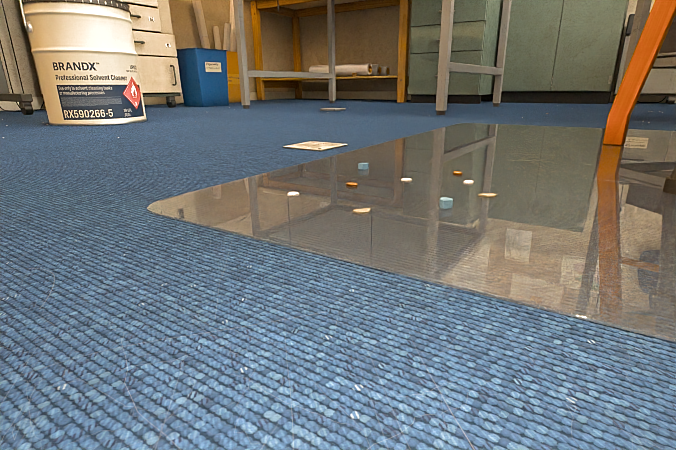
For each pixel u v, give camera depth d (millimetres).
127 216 411
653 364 189
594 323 221
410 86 3055
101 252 322
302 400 169
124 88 1451
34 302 247
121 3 1410
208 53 2650
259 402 168
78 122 1397
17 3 2365
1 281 274
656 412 161
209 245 334
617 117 836
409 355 196
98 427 156
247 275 281
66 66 1339
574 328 217
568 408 163
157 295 255
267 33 4006
